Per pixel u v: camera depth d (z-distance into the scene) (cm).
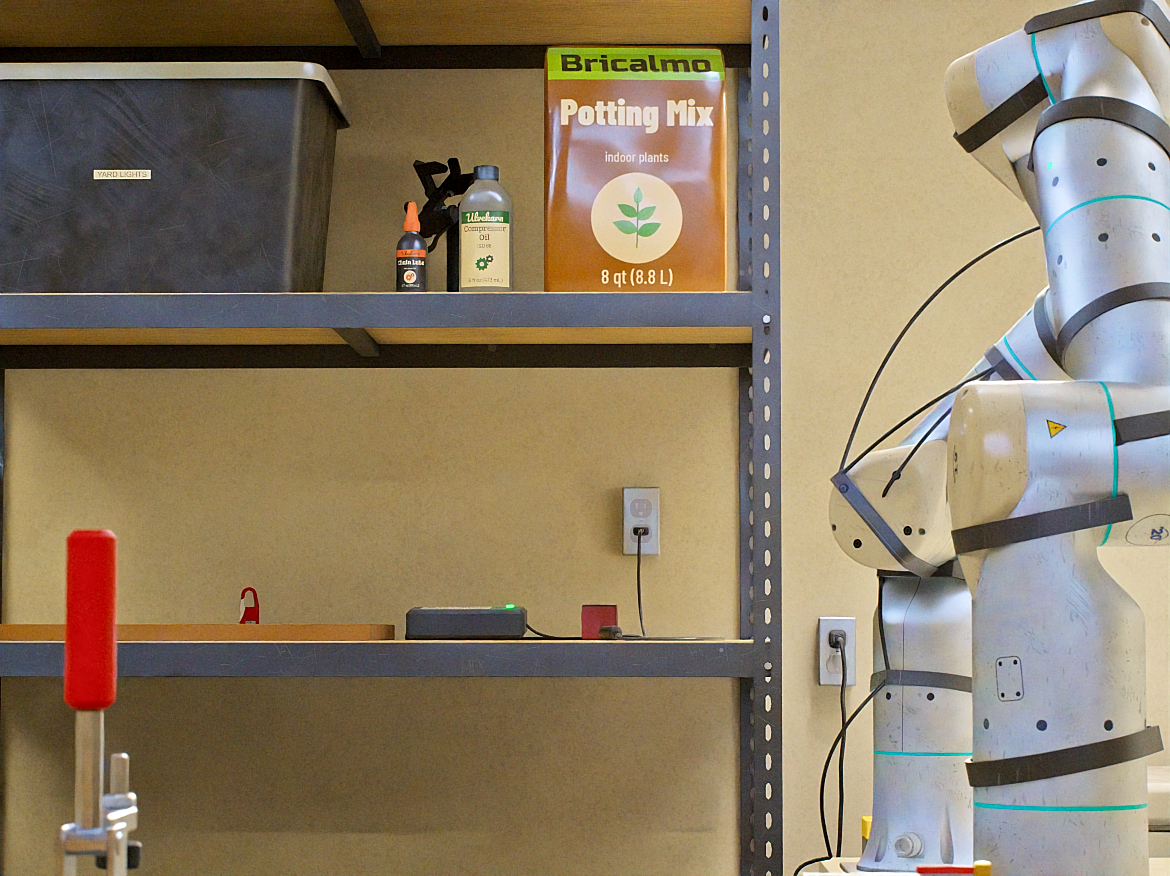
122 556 452.8
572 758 449.1
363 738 450.1
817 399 451.7
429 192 426.4
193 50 455.4
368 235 455.0
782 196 453.8
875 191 453.5
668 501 451.3
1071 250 217.5
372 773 449.7
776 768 386.0
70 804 450.5
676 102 400.4
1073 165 220.9
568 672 387.8
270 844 449.4
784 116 454.6
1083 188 219.3
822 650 444.5
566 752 449.2
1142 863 205.5
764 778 386.0
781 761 386.1
